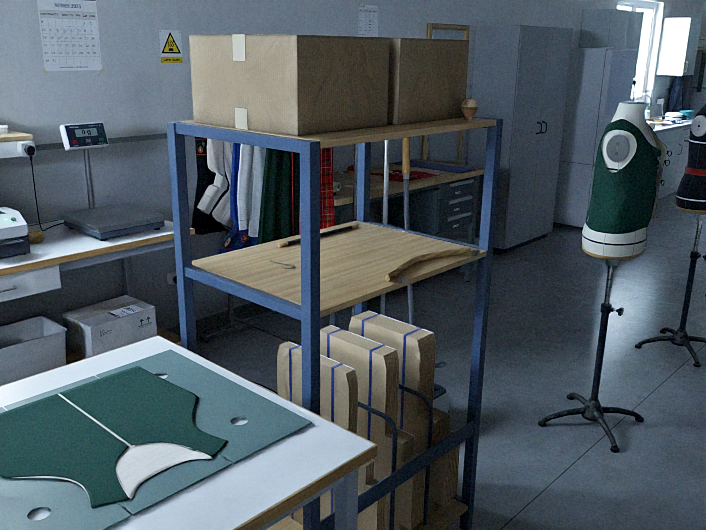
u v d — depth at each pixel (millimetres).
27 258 2912
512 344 4356
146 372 1896
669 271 5846
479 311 2399
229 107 1866
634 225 2998
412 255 2259
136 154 3854
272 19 4345
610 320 4766
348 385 2172
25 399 1749
